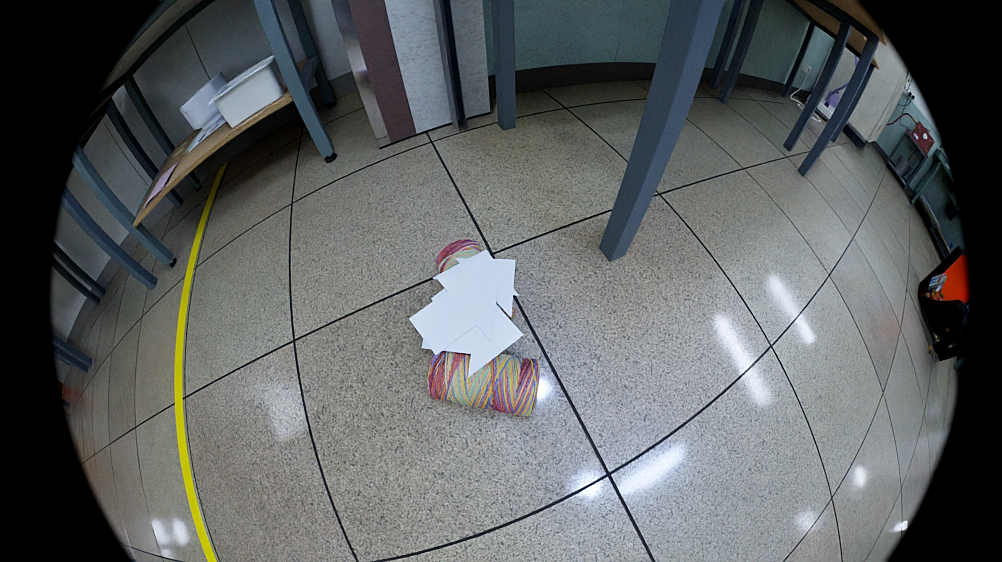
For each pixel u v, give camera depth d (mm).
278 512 352
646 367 475
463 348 411
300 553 319
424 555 344
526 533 363
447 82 662
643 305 527
